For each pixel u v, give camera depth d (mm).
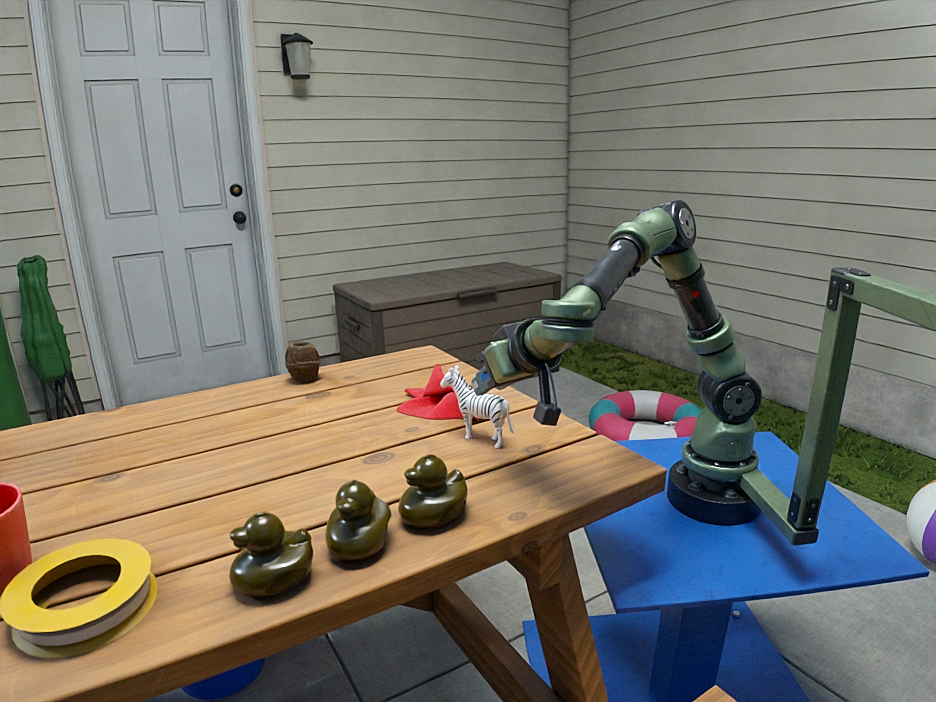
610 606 1554
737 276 2889
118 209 2679
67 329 2575
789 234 2604
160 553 653
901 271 2207
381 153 3150
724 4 2630
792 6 2351
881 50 2088
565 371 3337
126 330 2835
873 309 2331
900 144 2109
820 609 1483
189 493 781
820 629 1414
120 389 2888
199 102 2740
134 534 688
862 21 2122
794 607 1499
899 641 1343
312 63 2837
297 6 2727
